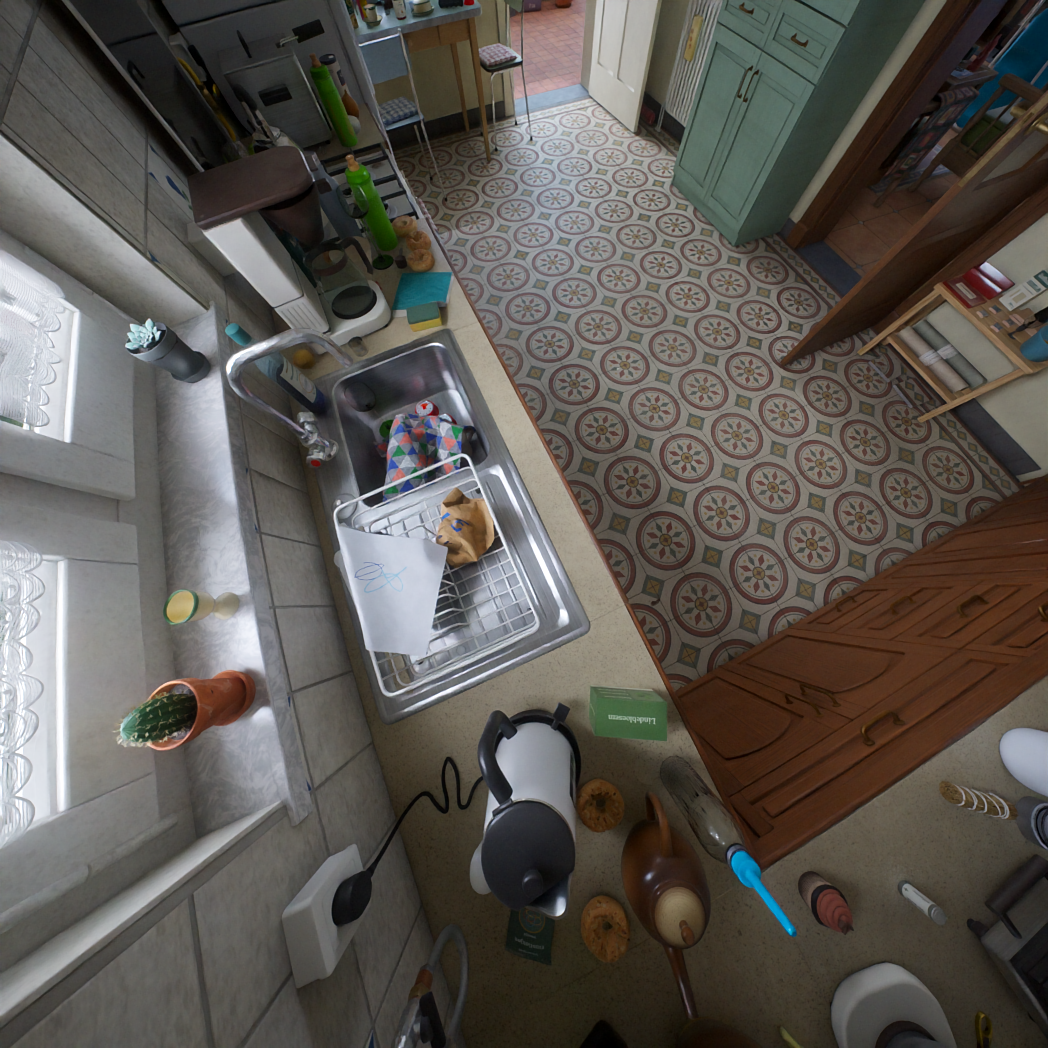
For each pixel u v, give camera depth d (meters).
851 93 1.490
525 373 1.844
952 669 0.674
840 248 2.143
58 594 0.304
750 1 1.468
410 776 0.514
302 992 0.274
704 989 0.426
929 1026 0.385
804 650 1.069
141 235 0.472
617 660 0.563
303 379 0.661
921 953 0.430
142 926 0.207
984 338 1.524
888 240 2.167
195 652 0.393
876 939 0.437
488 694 0.550
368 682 0.558
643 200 2.314
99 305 0.458
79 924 0.227
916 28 1.302
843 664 0.890
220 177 0.506
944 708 0.604
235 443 0.496
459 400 0.925
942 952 0.429
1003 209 1.254
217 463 0.473
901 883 0.452
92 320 0.439
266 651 0.399
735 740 0.809
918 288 1.664
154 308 0.527
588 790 0.487
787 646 1.155
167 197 0.571
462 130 2.659
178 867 0.263
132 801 0.289
